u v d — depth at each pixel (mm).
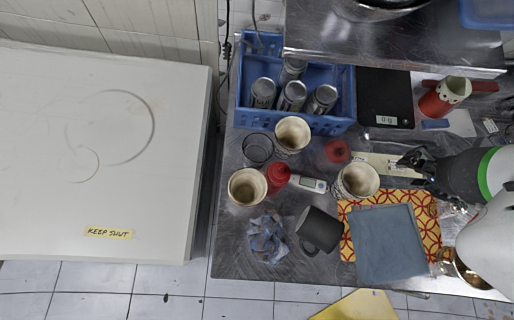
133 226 780
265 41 871
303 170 870
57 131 832
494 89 980
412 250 820
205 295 1523
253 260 785
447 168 575
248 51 968
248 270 777
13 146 809
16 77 865
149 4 873
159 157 839
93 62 902
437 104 900
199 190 898
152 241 774
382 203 861
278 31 940
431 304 1621
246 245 794
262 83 798
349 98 816
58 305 1453
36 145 816
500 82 1027
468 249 392
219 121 1609
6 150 805
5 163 795
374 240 820
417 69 621
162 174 826
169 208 802
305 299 1564
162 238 779
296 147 829
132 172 819
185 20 922
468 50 620
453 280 823
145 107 877
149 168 827
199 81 919
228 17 832
